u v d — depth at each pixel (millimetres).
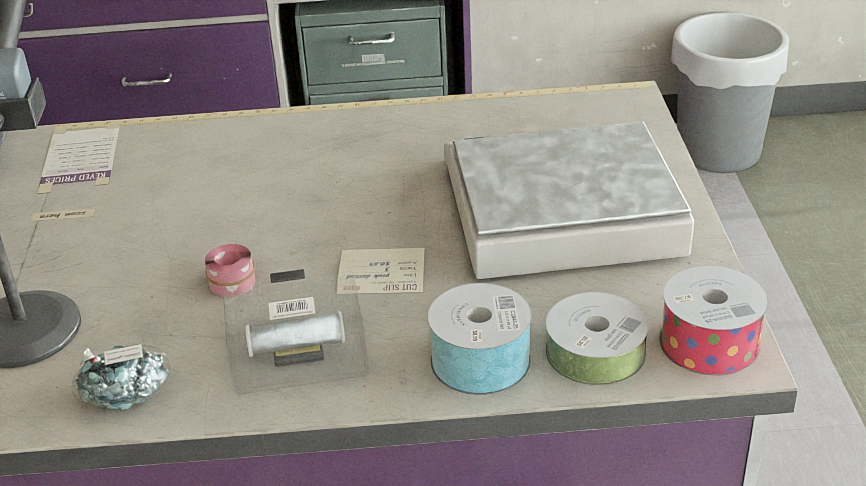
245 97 2931
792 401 1285
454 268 1474
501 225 1416
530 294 1426
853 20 3366
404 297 1432
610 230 1424
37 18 2771
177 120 1805
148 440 1256
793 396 1281
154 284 1475
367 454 1318
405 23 2869
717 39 3325
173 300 1447
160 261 1514
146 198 1634
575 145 1556
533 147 1556
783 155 3358
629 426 1292
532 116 1768
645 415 1282
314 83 2947
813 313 2793
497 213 1437
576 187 1475
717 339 1269
